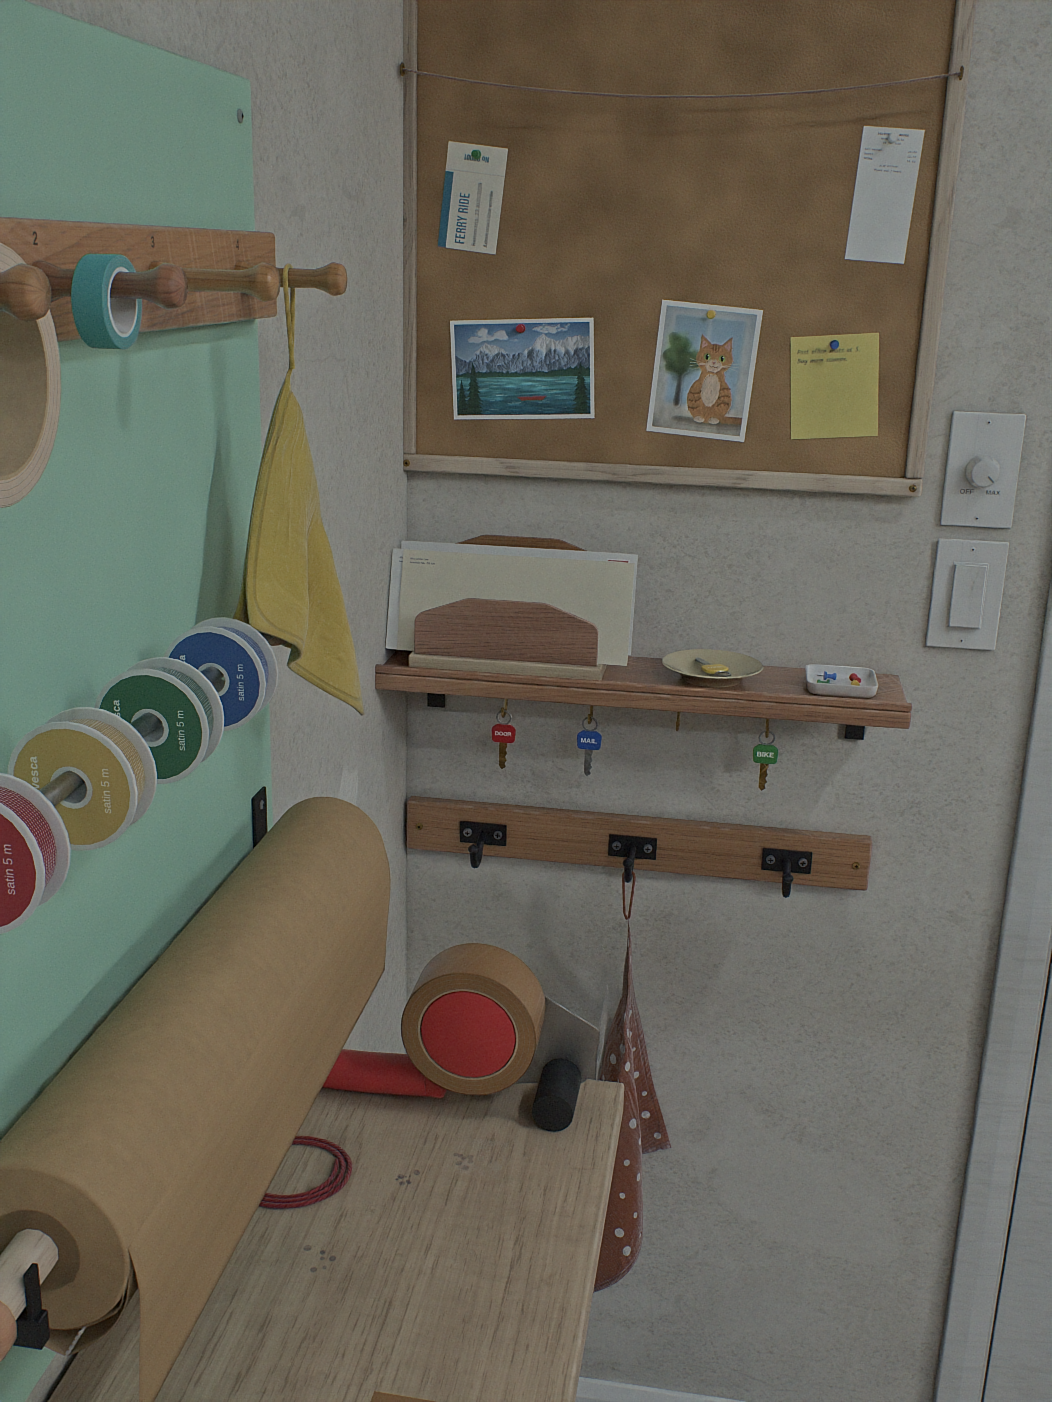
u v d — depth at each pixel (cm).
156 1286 63.1
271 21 99.9
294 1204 96.1
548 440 144.7
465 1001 103.3
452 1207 96.7
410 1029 104.8
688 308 138.5
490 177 138.0
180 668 74.0
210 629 80.3
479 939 164.8
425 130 137.7
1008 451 138.2
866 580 144.9
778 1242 170.3
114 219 75.1
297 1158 101.5
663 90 133.1
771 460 141.6
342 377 123.6
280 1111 80.4
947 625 144.2
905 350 136.4
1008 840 150.5
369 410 133.1
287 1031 80.1
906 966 156.8
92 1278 61.0
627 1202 158.4
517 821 157.2
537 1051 109.5
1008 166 131.3
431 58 135.7
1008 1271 166.4
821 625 147.0
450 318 142.7
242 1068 73.8
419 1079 107.2
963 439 138.6
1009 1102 158.2
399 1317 86.6
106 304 62.2
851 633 146.7
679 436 142.4
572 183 136.9
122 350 77.2
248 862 91.2
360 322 127.9
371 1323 86.1
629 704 138.9
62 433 71.2
